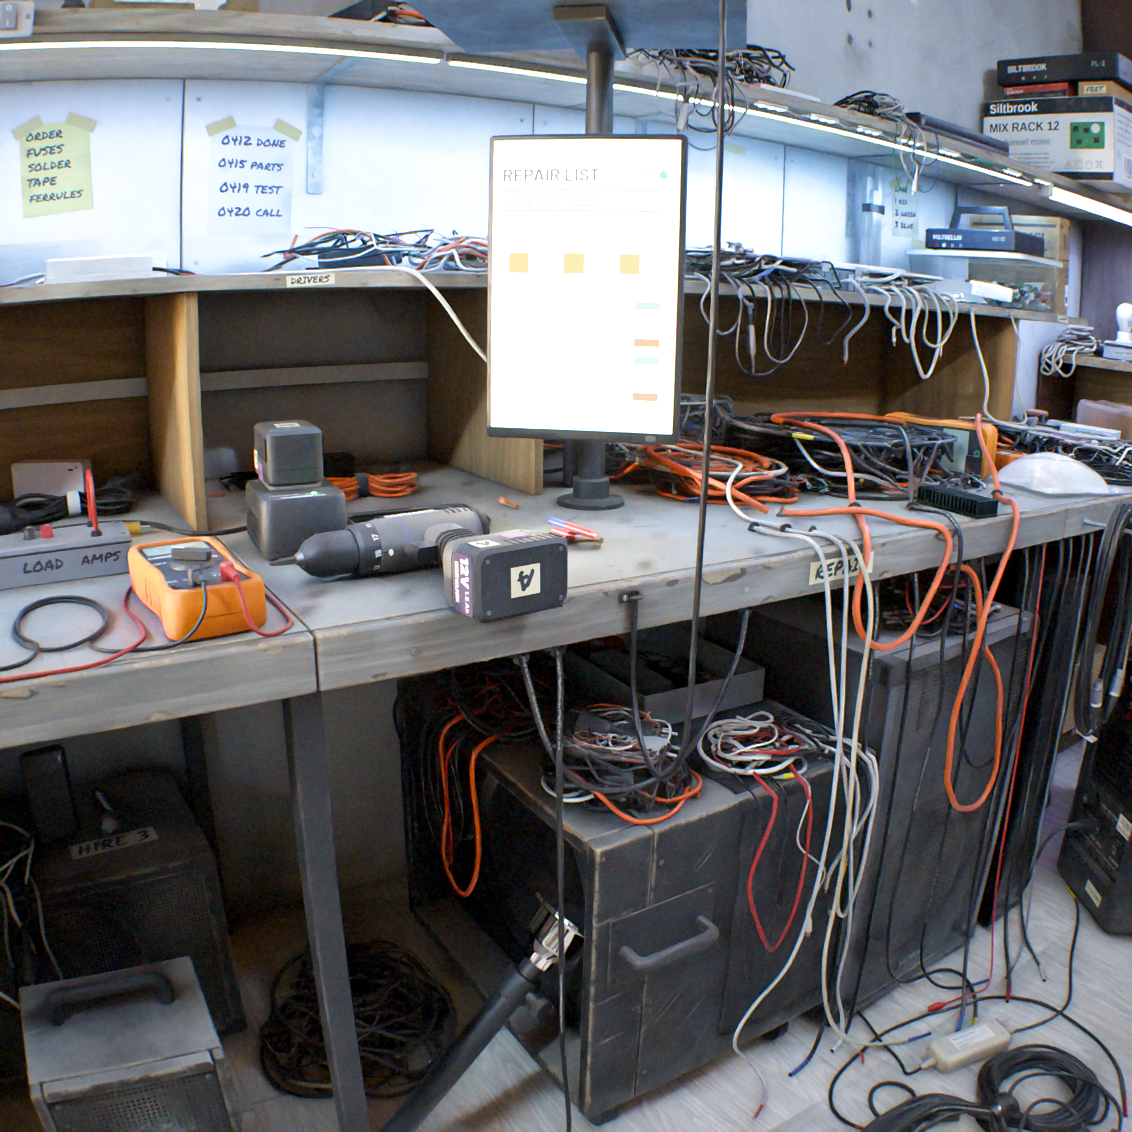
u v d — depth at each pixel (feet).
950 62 6.879
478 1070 4.270
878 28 6.382
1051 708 4.999
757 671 4.421
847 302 5.077
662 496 4.409
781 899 3.869
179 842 4.142
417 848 4.898
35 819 3.940
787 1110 3.993
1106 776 5.345
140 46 3.437
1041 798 5.245
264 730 5.201
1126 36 7.427
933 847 4.596
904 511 4.232
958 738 4.602
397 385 5.149
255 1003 4.625
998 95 7.290
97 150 3.976
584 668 4.534
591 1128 3.915
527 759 3.894
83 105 3.875
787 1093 4.103
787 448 5.482
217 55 3.741
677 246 3.555
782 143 6.103
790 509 4.202
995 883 4.912
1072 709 7.211
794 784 3.730
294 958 4.419
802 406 6.764
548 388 3.786
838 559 3.588
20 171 3.804
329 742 5.437
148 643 2.433
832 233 6.546
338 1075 3.068
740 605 3.364
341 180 4.666
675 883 3.499
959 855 4.958
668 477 4.691
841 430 4.603
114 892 3.852
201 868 4.049
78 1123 2.662
